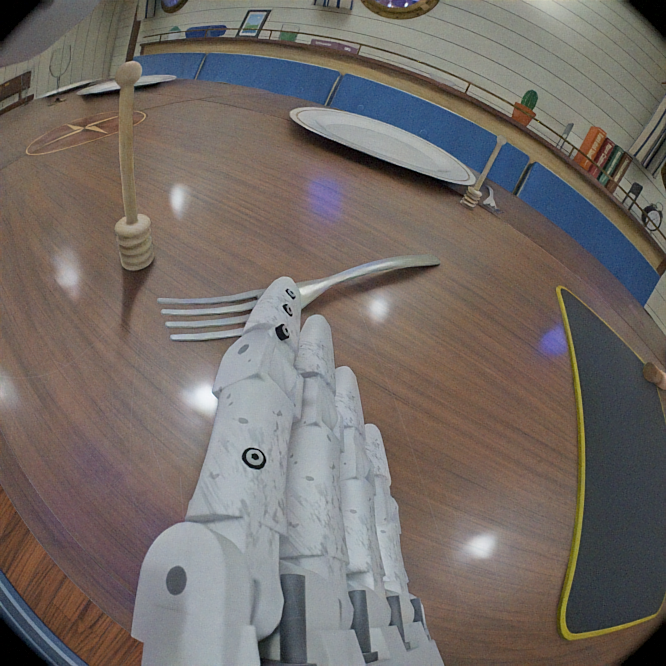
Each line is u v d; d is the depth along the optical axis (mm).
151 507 81
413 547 96
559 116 775
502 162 774
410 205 295
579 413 167
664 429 200
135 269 142
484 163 798
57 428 82
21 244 126
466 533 103
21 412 77
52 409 85
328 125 436
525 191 783
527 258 317
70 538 75
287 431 51
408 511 106
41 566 329
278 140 333
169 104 397
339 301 171
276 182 249
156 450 95
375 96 816
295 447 62
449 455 127
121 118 85
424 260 217
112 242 152
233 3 888
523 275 278
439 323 184
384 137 484
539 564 95
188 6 919
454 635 70
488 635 69
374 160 370
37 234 136
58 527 75
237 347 63
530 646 61
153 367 115
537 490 124
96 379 102
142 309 131
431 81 760
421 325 178
